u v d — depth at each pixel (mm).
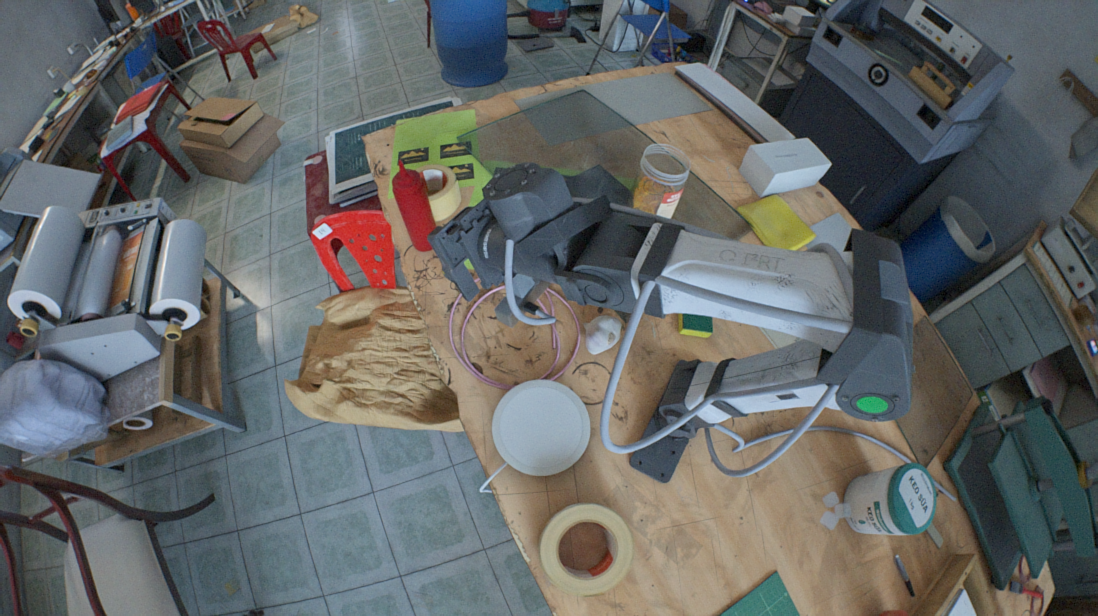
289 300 1519
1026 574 369
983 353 1124
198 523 1060
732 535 502
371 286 1110
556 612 456
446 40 1970
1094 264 629
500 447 538
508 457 531
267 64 2602
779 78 1843
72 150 1782
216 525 1068
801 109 1477
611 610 456
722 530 507
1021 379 1155
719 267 271
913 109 956
